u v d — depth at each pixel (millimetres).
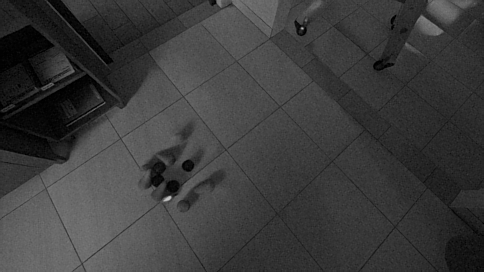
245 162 1098
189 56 1327
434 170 1113
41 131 941
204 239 967
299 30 1363
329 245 973
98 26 1392
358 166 1108
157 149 1109
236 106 1212
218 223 992
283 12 1257
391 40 1163
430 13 1523
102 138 1122
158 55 1323
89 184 1037
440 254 972
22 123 860
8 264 911
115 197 1019
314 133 1167
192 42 1367
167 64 1301
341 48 1385
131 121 1161
